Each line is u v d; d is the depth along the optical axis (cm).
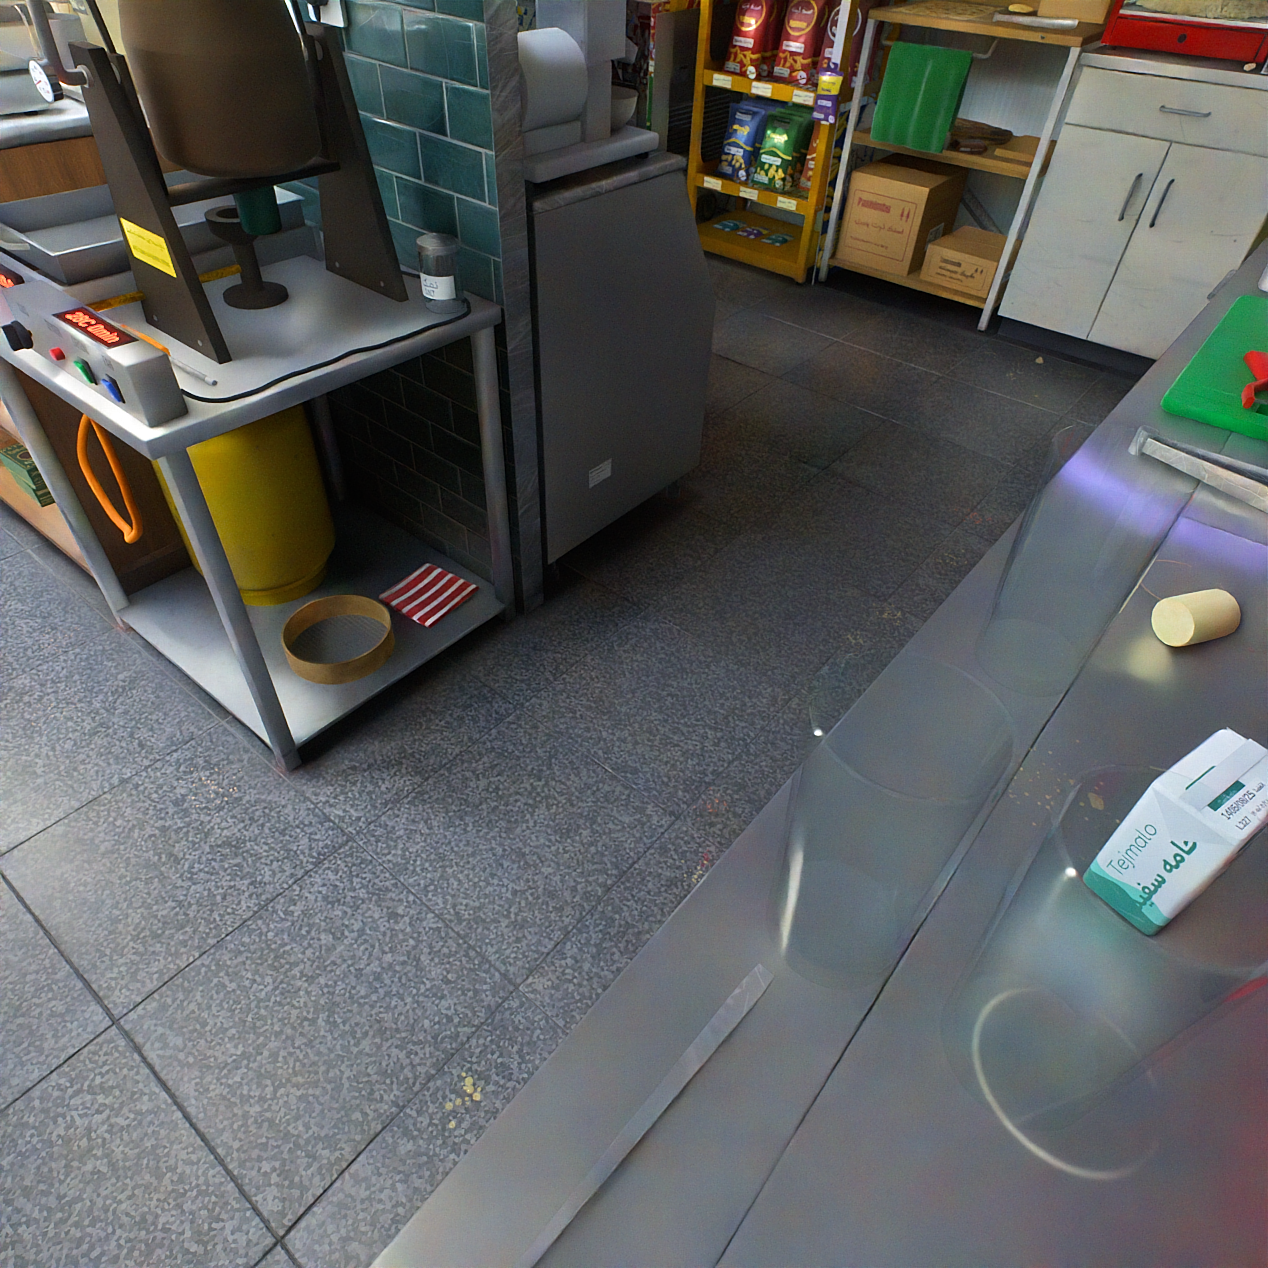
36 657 175.2
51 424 157.5
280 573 173.8
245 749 159.8
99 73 102.9
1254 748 38.6
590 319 162.4
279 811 150.0
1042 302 293.5
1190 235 259.0
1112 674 54.0
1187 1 244.2
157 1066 119.1
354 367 125.7
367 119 141.4
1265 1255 31.9
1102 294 281.1
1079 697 52.4
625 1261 30.8
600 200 150.0
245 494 159.8
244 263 135.2
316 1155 111.8
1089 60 252.7
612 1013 37.2
